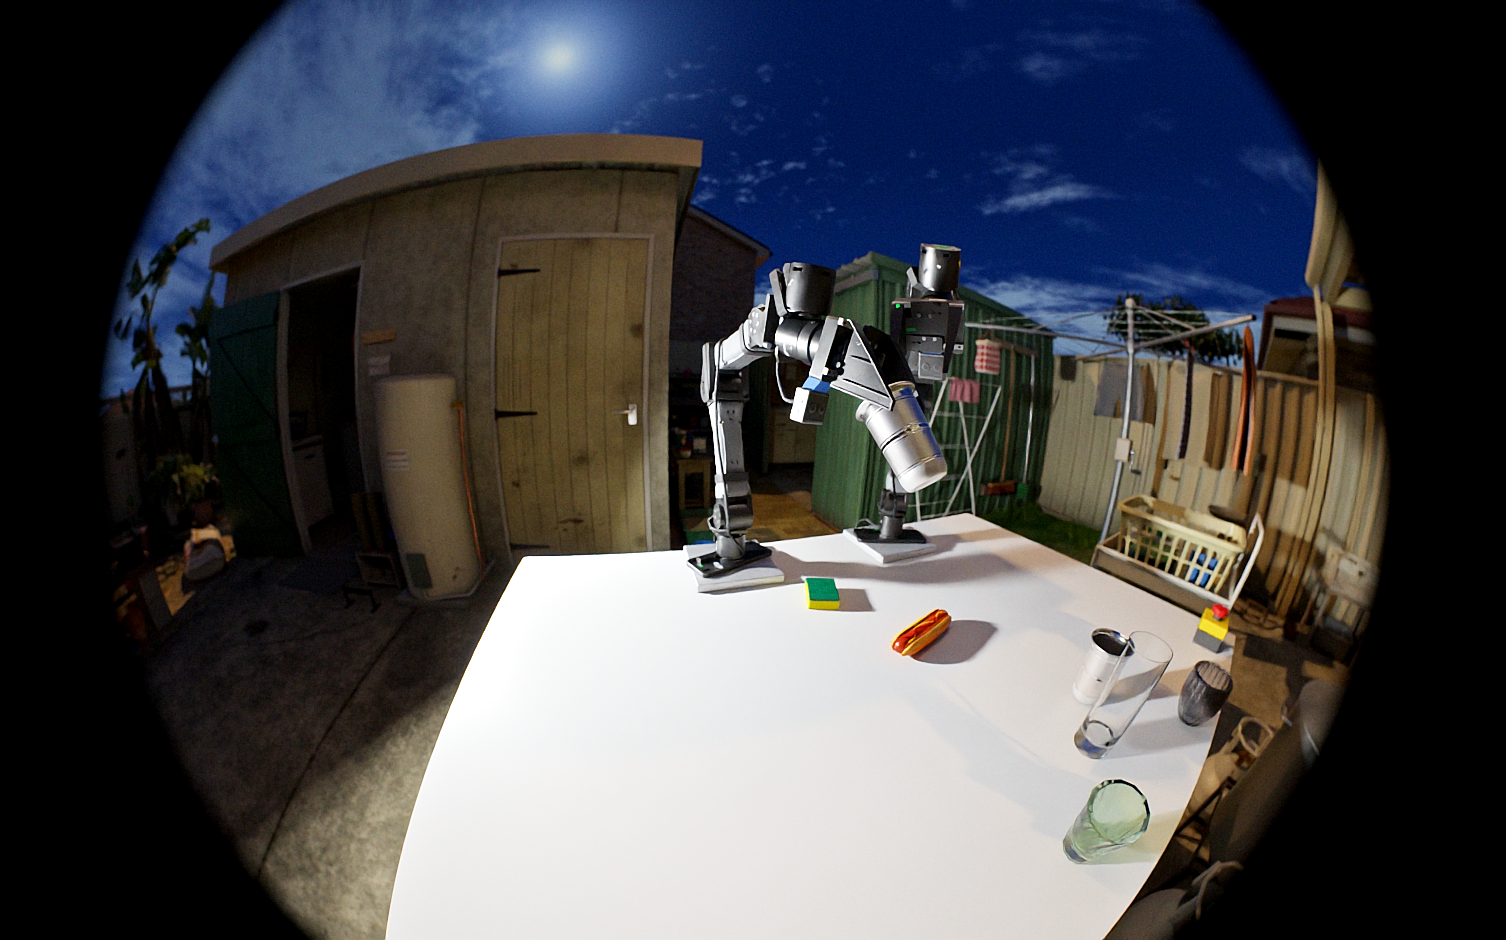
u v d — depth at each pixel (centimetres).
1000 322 272.6
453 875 11.1
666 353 206.0
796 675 45.6
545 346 184.9
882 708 38.4
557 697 37.5
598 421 202.3
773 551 85.8
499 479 190.9
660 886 16.6
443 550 148.6
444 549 149.1
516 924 9.2
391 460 127.8
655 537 226.1
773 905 15.2
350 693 73.7
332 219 113.2
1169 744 16.1
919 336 44.7
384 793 45.5
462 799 19.5
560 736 31.6
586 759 29.3
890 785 27.0
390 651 105.8
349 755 49.6
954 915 10.9
